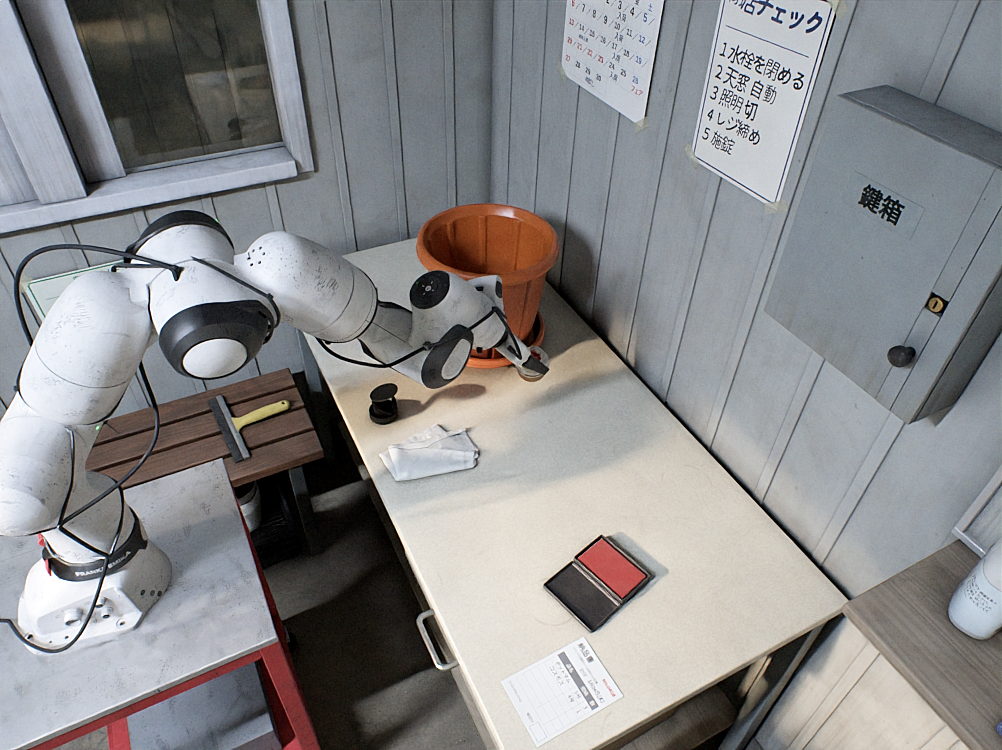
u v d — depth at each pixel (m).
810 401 1.142
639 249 1.442
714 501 1.309
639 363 1.575
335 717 1.716
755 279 1.168
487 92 1.835
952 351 0.798
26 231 1.533
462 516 1.269
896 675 1.144
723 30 1.075
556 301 1.760
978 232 0.731
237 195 1.699
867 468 1.070
